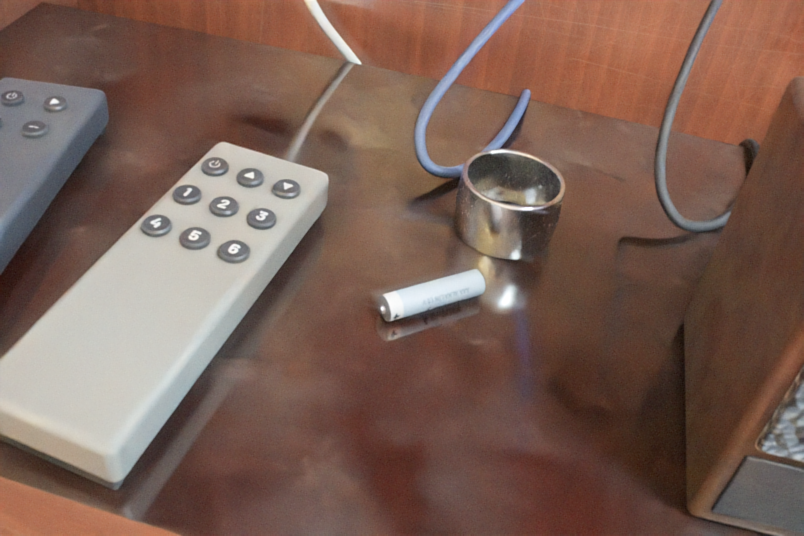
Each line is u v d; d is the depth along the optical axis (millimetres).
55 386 249
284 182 337
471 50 388
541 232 348
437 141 421
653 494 270
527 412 292
